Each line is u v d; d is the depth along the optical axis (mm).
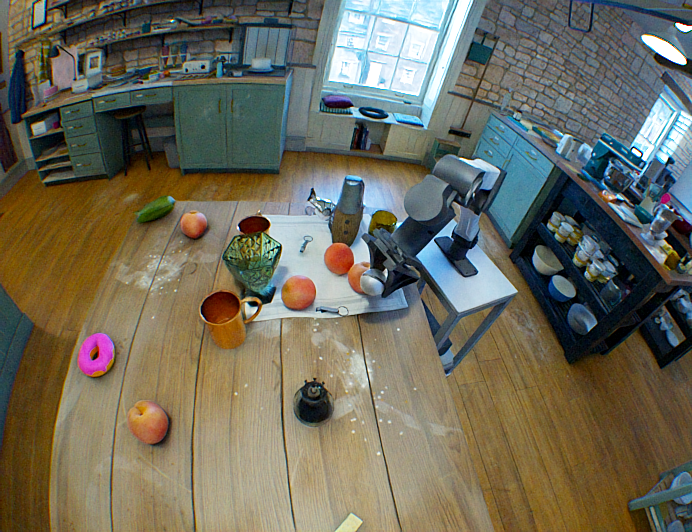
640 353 2193
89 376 383
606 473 1341
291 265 763
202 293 623
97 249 1369
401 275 538
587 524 1101
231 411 477
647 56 2469
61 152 1376
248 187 2238
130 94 1390
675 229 2063
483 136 2825
